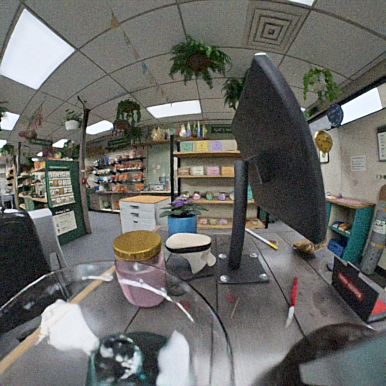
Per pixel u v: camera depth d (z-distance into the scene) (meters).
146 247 0.176
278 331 0.098
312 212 0.118
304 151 0.110
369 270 0.461
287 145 0.138
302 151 0.113
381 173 0.519
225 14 0.473
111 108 2.158
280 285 0.198
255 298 0.182
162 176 3.873
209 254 0.286
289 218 0.184
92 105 1.845
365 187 0.777
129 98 1.805
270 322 0.120
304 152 0.110
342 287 0.099
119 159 3.750
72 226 1.845
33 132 1.180
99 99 1.728
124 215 2.065
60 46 0.429
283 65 0.961
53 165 1.440
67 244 1.617
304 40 0.475
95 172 4.117
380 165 0.523
